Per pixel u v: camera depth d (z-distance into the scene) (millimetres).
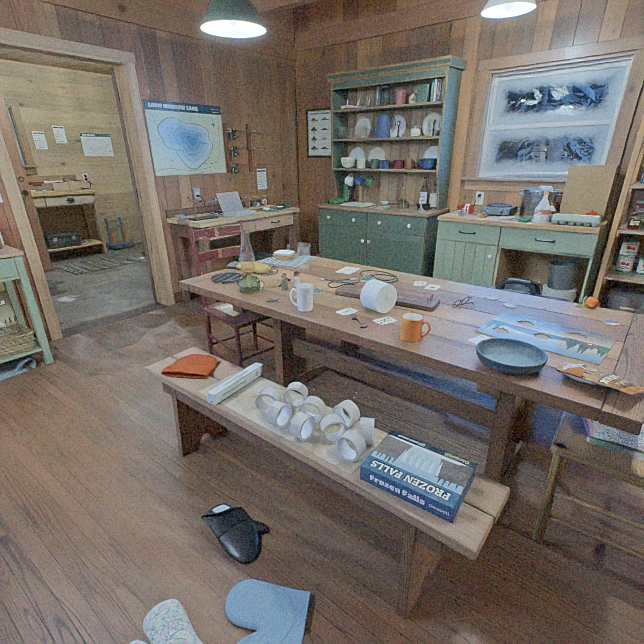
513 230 3334
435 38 3753
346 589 1478
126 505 1836
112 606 1441
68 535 1704
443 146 3763
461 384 2733
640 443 1457
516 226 3292
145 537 1685
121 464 2072
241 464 2057
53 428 2349
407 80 3727
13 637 1366
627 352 1473
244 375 1856
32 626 1394
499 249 3462
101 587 1503
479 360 1425
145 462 2082
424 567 1423
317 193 5085
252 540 1627
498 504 1248
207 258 2778
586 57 3165
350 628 1363
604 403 1186
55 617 1416
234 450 2153
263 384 1882
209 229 2761
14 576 1553
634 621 1393
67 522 1762
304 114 4853
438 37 3736
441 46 3742
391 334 1630
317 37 4432
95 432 2309
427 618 1390
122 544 1658
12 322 3071
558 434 1540
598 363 1390
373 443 1499
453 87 3638
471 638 1337
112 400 2600
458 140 3885
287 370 2576
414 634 1347
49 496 1894
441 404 2002
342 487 1408
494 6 2673
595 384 1226
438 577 1518
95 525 1744
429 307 1844
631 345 1524
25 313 3246
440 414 2427
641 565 1571
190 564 1573
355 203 4471
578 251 3105
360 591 1471
